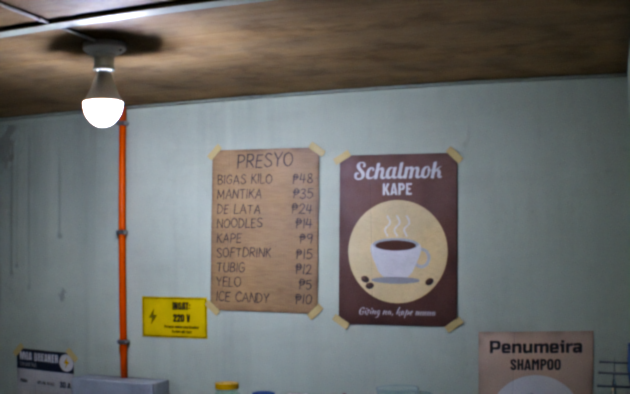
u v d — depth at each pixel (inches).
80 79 81.65
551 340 81.49
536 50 71.74
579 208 81.44
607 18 61.02
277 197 91.14
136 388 91.12
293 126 91.15
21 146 102.17
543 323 81.89
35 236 100.75
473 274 84.35
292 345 89.80
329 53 73.14
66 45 68.00
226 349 92.11
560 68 78.81
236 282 92.05
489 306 83.66
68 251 99.12
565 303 81.33
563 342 81.11
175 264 94.57
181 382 93.58
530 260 82.66
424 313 85.54
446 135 85.99
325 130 90.01
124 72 79.13
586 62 76.04
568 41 68.35
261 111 92.39
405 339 86.10
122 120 96.38
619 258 79.94
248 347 91.33
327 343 88.62
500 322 83.22
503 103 84.35
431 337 85.28
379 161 87.90
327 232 89.31
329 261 89.06
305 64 77.36
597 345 80.09
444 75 82.49
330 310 88.73
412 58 75.18
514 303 82.90
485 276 83.96
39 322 99.95
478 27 64.47
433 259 85.58
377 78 83.89
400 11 60.23
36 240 100.67
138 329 95.61
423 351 85.45
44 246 100.25
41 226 100.54
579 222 81.37
